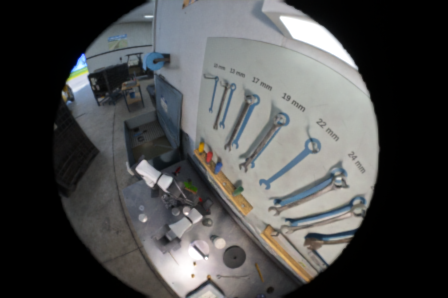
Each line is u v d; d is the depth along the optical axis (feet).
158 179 1.345
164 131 4.574
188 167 3.161
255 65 0.714
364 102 0.217
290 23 0.226
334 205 0.525
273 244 1.126
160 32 1.826
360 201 0.310
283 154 0.876
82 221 2.311
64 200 2.237
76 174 3.290
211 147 1.936
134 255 2.556
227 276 1.371
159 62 2.048
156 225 1.919
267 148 1.004
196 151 2.172
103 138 6.141
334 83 0.336
